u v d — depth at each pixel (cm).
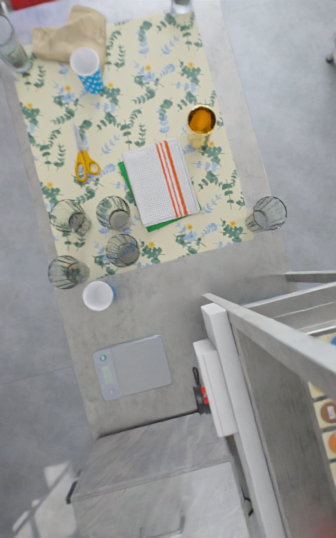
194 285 77.6
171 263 77.7
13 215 169.3
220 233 77.8
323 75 171.1
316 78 171.1
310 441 41.2
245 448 43.6
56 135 78.3
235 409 43.7
